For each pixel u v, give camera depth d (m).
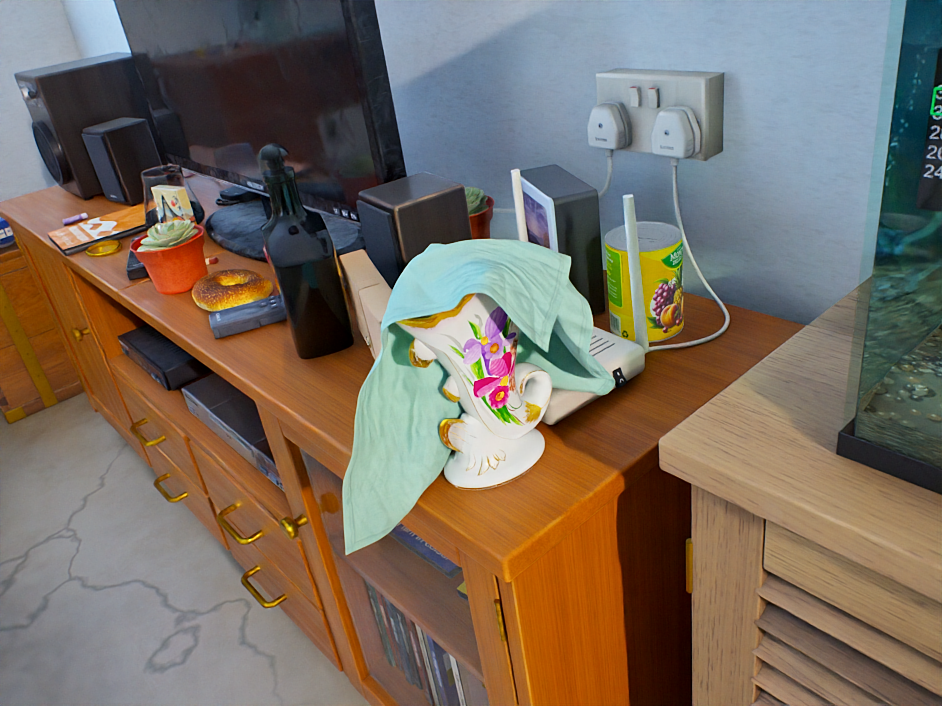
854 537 0.422
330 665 1.250
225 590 1.431
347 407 0.752
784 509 0.452
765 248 0.858
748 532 0.504
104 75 1.547
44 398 2.126
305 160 1.032
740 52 0.785
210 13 1.061
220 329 0.919
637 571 0.703
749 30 0.769
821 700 0.533
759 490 0.461
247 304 0.958
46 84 1.485
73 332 1.489
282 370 0.837
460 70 1.114
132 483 1.772
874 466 0.458
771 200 0.828
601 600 0.675
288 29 0.926
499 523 0.579
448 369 0.582
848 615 0.483
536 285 0.562
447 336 0.549
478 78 1.092
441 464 0.619
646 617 0.742
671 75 0.829
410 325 0.540
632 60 0.886
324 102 0.934
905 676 0.453
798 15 0.727
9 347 2.034
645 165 0.935
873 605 0.452
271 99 1.032
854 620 0.480
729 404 0.535
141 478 1.784
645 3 0.843
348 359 0.838
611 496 0.614
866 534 0.416
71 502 1.739
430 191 0.826
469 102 1.128
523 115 1.056
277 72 0.990
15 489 1.815
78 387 2.180
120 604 1.436
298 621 1.188
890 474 0.452
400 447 0.606
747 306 0.909
